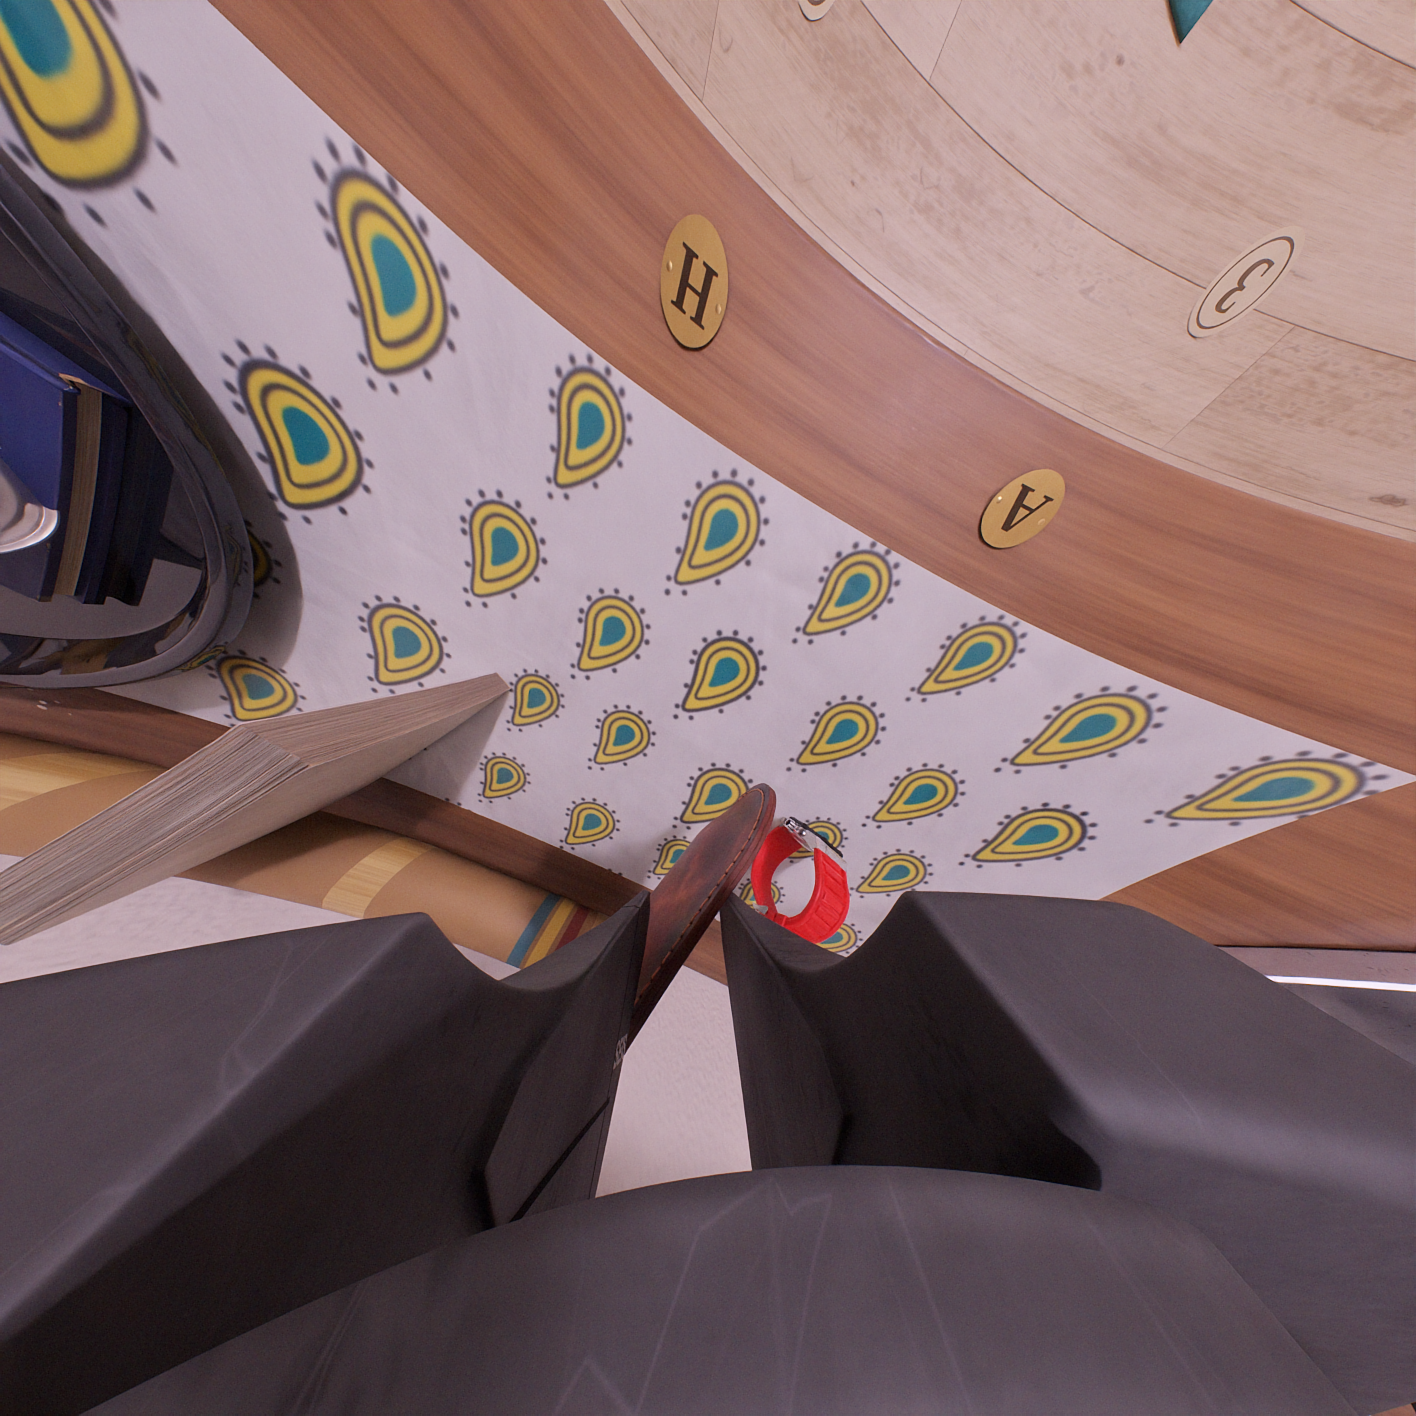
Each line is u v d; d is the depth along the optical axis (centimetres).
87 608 22.6
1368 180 66.1
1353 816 20.5
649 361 15.7
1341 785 19.8
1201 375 72.1
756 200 14.0
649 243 14.6
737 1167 26.1
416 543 19.9
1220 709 18.8
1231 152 65.1
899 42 63.4
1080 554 16.8
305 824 24.4
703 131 13.7
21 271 17.0
